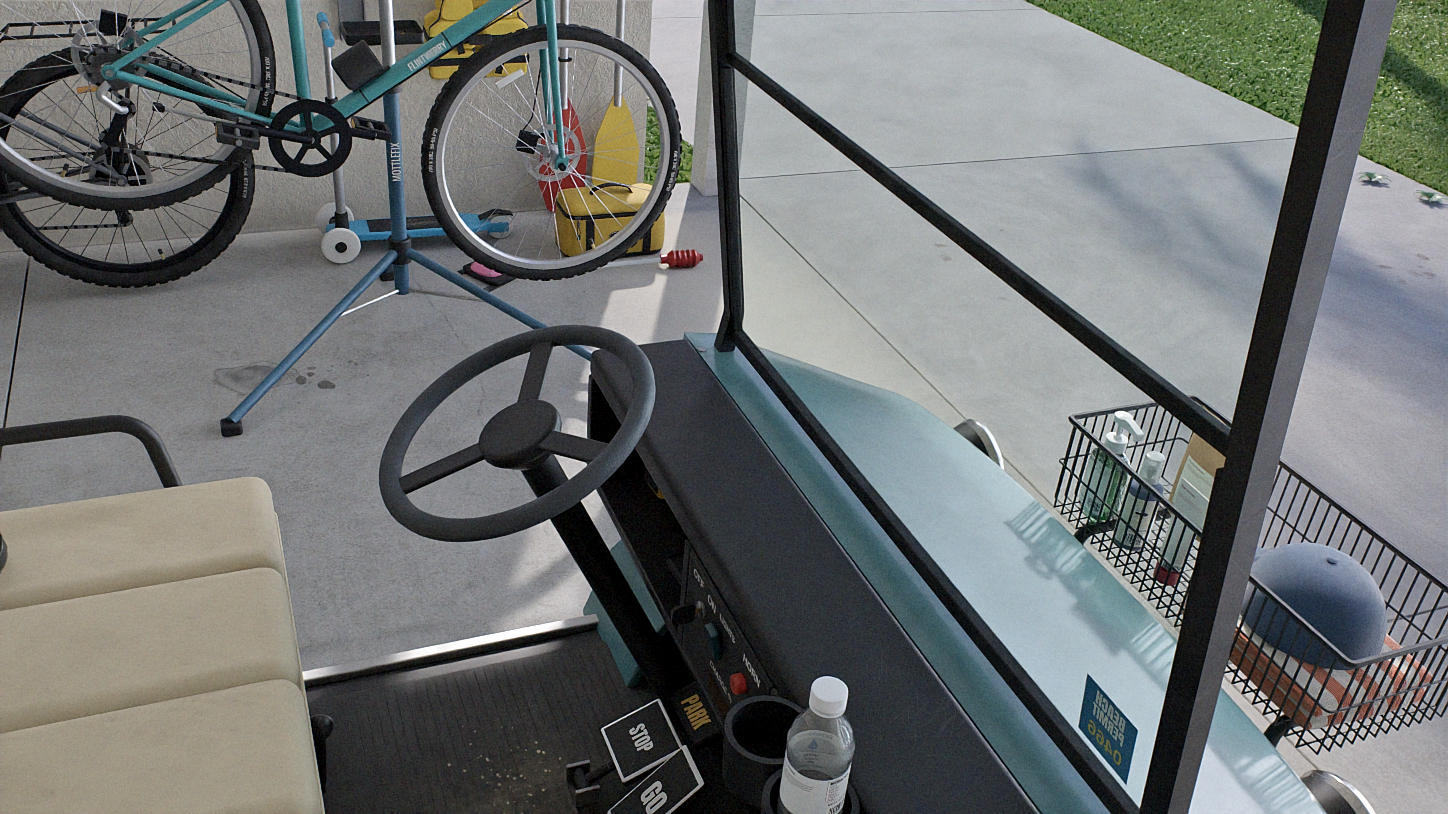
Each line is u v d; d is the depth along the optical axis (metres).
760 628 1.364
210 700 1.361
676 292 3.927
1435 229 4.917
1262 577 1.701
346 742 1.881
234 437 3.061
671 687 1.878
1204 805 1.272
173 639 1.436
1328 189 0.741
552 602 2.634
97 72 2.705
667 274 4.032
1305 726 1.588
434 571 2.690
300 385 3.288
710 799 1.840
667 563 1.758
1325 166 0.730
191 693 1.383
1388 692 1.578
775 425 1.724
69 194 2.850
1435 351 3.986
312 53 3.848
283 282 3.779
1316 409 3.602
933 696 1.290
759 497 1.567
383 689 1.979
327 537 2.760
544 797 1.821
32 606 1.467
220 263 3.854
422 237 4.129
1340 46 0.698
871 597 1.418
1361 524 1.767
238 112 2.862
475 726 1.928
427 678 2.007
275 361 3.383
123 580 1.522
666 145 3.351
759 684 1.377
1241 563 0.910
